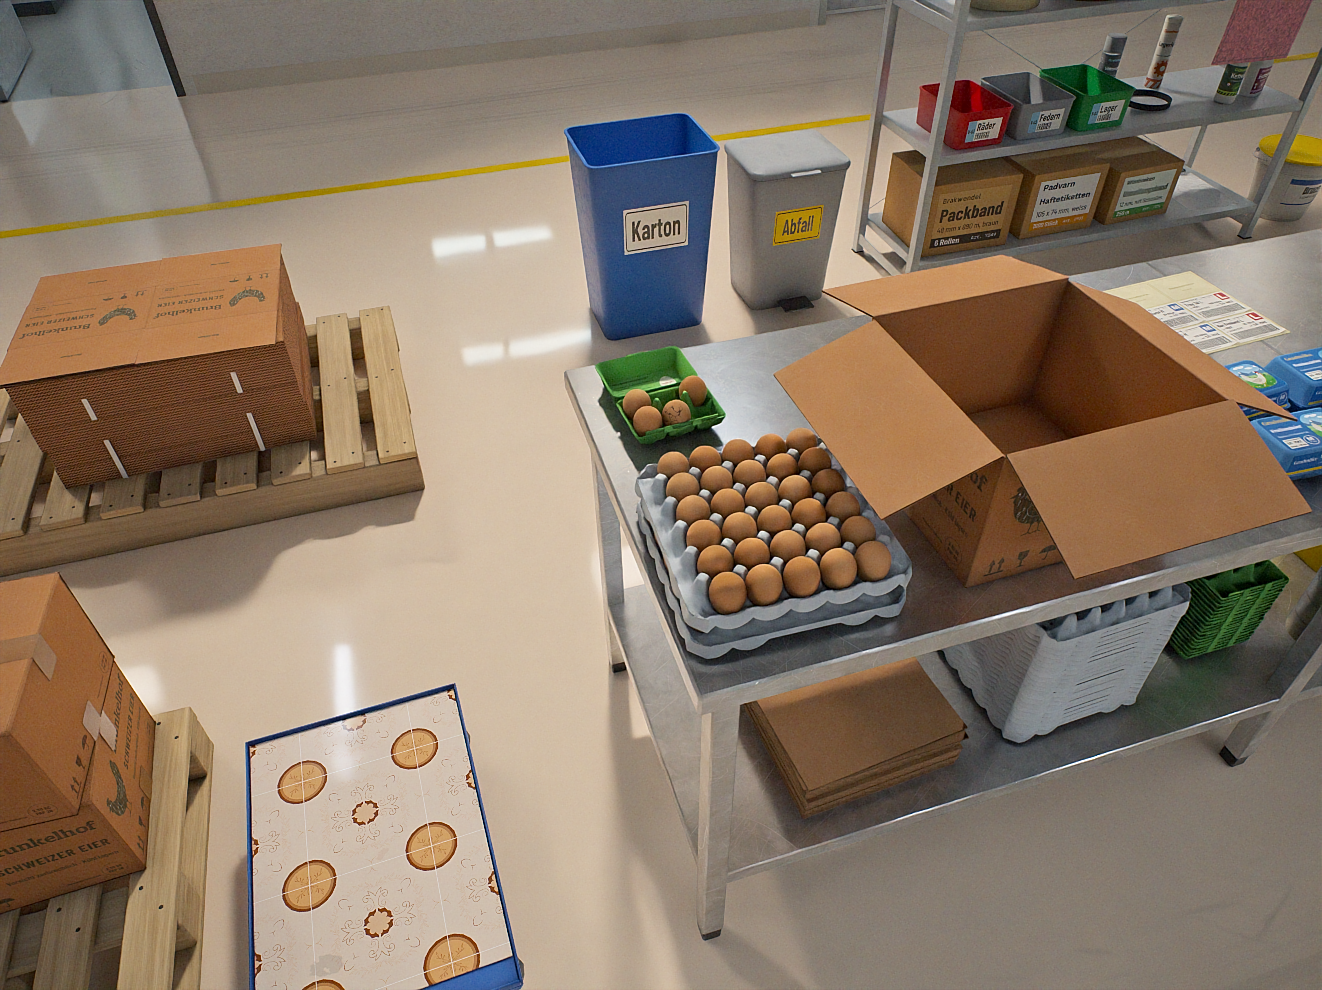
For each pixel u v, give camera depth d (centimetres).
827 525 115.0
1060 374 142.4
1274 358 148.4
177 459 243.0
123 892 162.1
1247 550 126.5
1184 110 320.7
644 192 278.2
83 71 527.9
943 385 142.2
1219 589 171.1
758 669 112.4
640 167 272.3
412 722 183.0
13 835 146.2
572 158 289.2
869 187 339.2
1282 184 359.8
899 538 128.7
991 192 313.9
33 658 140.4
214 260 259.1
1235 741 187.1
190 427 238.5
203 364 228.0
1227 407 112.7
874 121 322.6
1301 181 356.1
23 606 147.8
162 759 179.1
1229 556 125.9
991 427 145.5
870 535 115.2
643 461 141.8
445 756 177.2
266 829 166.7
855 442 116.0
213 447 244.1
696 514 118.2
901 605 117.8
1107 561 100.8
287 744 179.7
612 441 145.6
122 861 159.2
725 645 112.2
